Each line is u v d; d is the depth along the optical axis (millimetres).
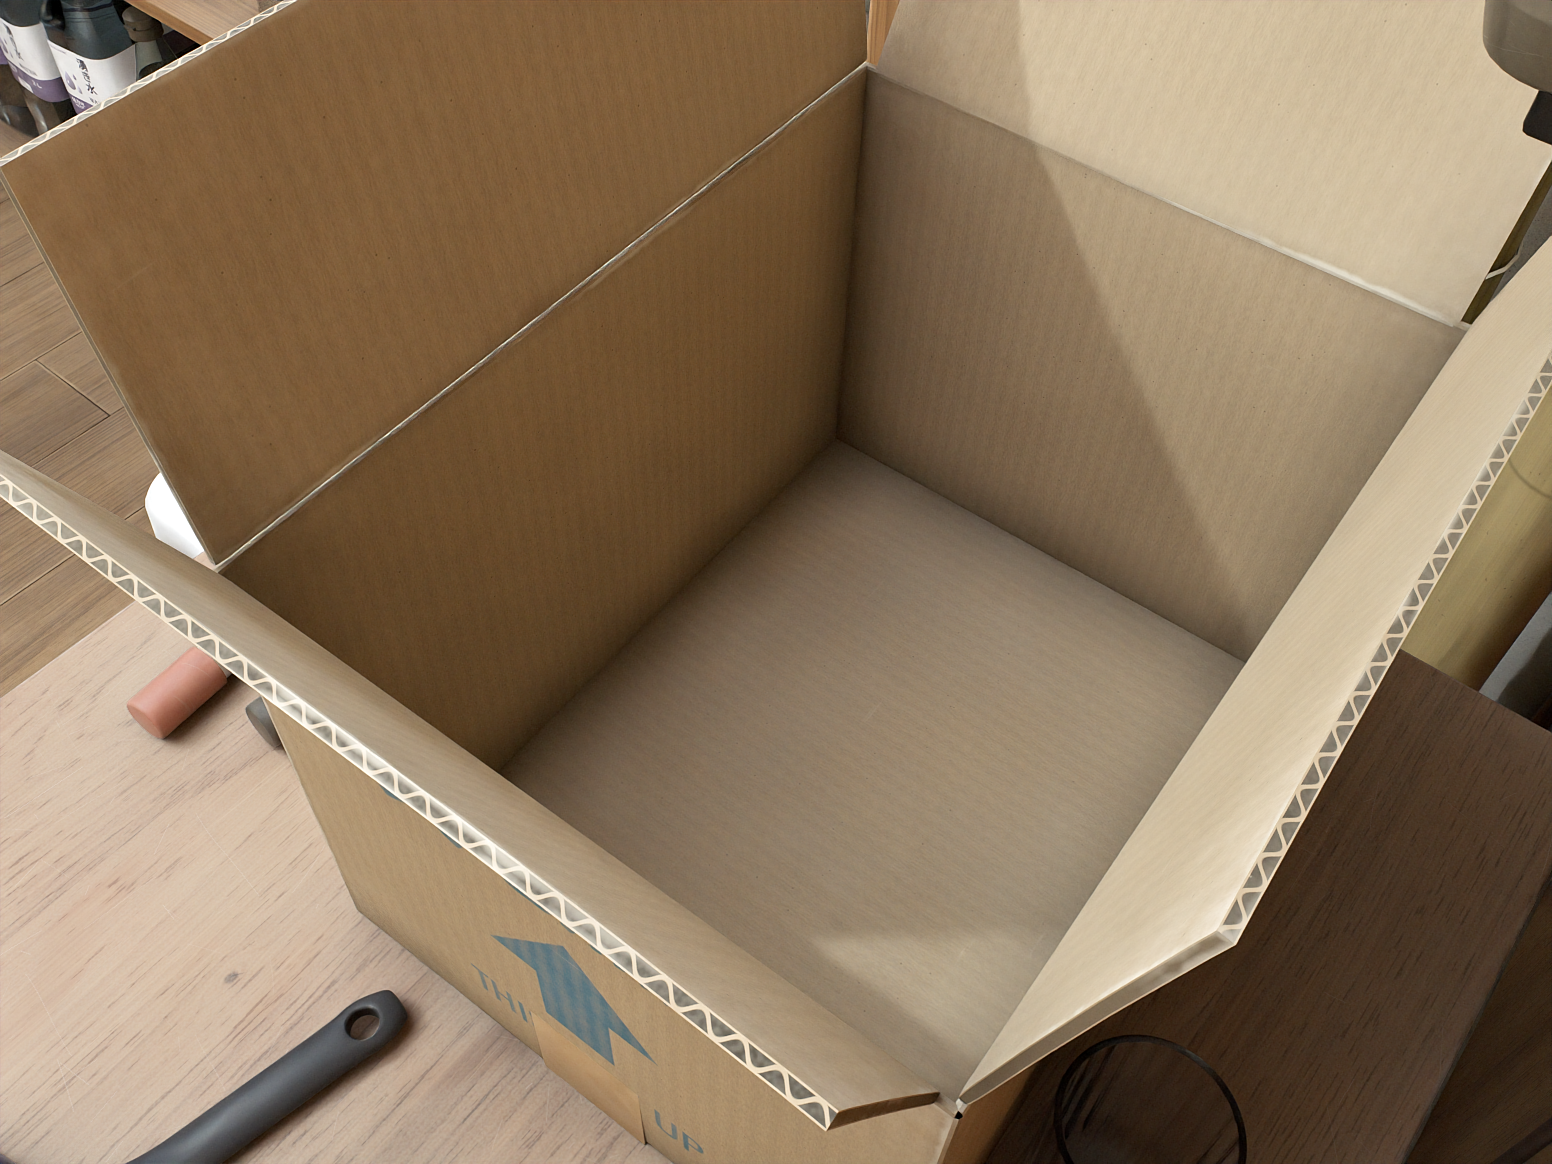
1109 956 306
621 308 576
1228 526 688
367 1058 608
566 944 475
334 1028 603
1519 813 697
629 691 719
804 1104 239
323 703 298
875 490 806
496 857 264
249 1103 583
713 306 636
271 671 292
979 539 786
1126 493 716
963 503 797
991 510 787
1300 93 560
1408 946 653
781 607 754
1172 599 744
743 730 707
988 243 667
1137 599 760
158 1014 617
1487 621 1194
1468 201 540
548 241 523
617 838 669
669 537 715
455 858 492
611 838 669
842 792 687
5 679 1621
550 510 609
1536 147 525
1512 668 1455
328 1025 605
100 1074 601
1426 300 554
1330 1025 629
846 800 685
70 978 626
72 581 1707
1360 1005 635
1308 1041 625
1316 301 581
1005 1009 625
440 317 495
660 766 693
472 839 266
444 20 451
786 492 803
